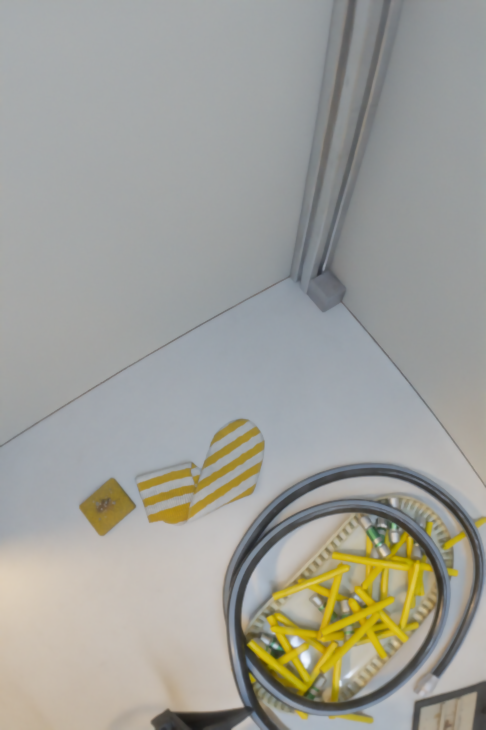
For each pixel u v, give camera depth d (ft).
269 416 1.546
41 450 1.494
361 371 1.618
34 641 1.184
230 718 0.873
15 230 0.785
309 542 1.352
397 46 0.708
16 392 1.287
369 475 1.404
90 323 1.251
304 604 1.243
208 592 1.285
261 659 1.140
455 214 0.925
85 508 1.363
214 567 1.322
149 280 1.256
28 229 0.808
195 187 1.021
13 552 1.325
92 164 0.771
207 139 0.893
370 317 1.613
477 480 1.417
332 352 1.654
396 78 0.791
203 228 1.193
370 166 1.105
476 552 1.200
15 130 0.586
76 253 0.969
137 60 0.603
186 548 1.350
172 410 1.560
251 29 0.650
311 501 1.412
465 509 1.373
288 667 1.150
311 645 1.156
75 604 1.255
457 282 1.062
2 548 1.328
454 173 0.844
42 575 1.294
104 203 0.888
